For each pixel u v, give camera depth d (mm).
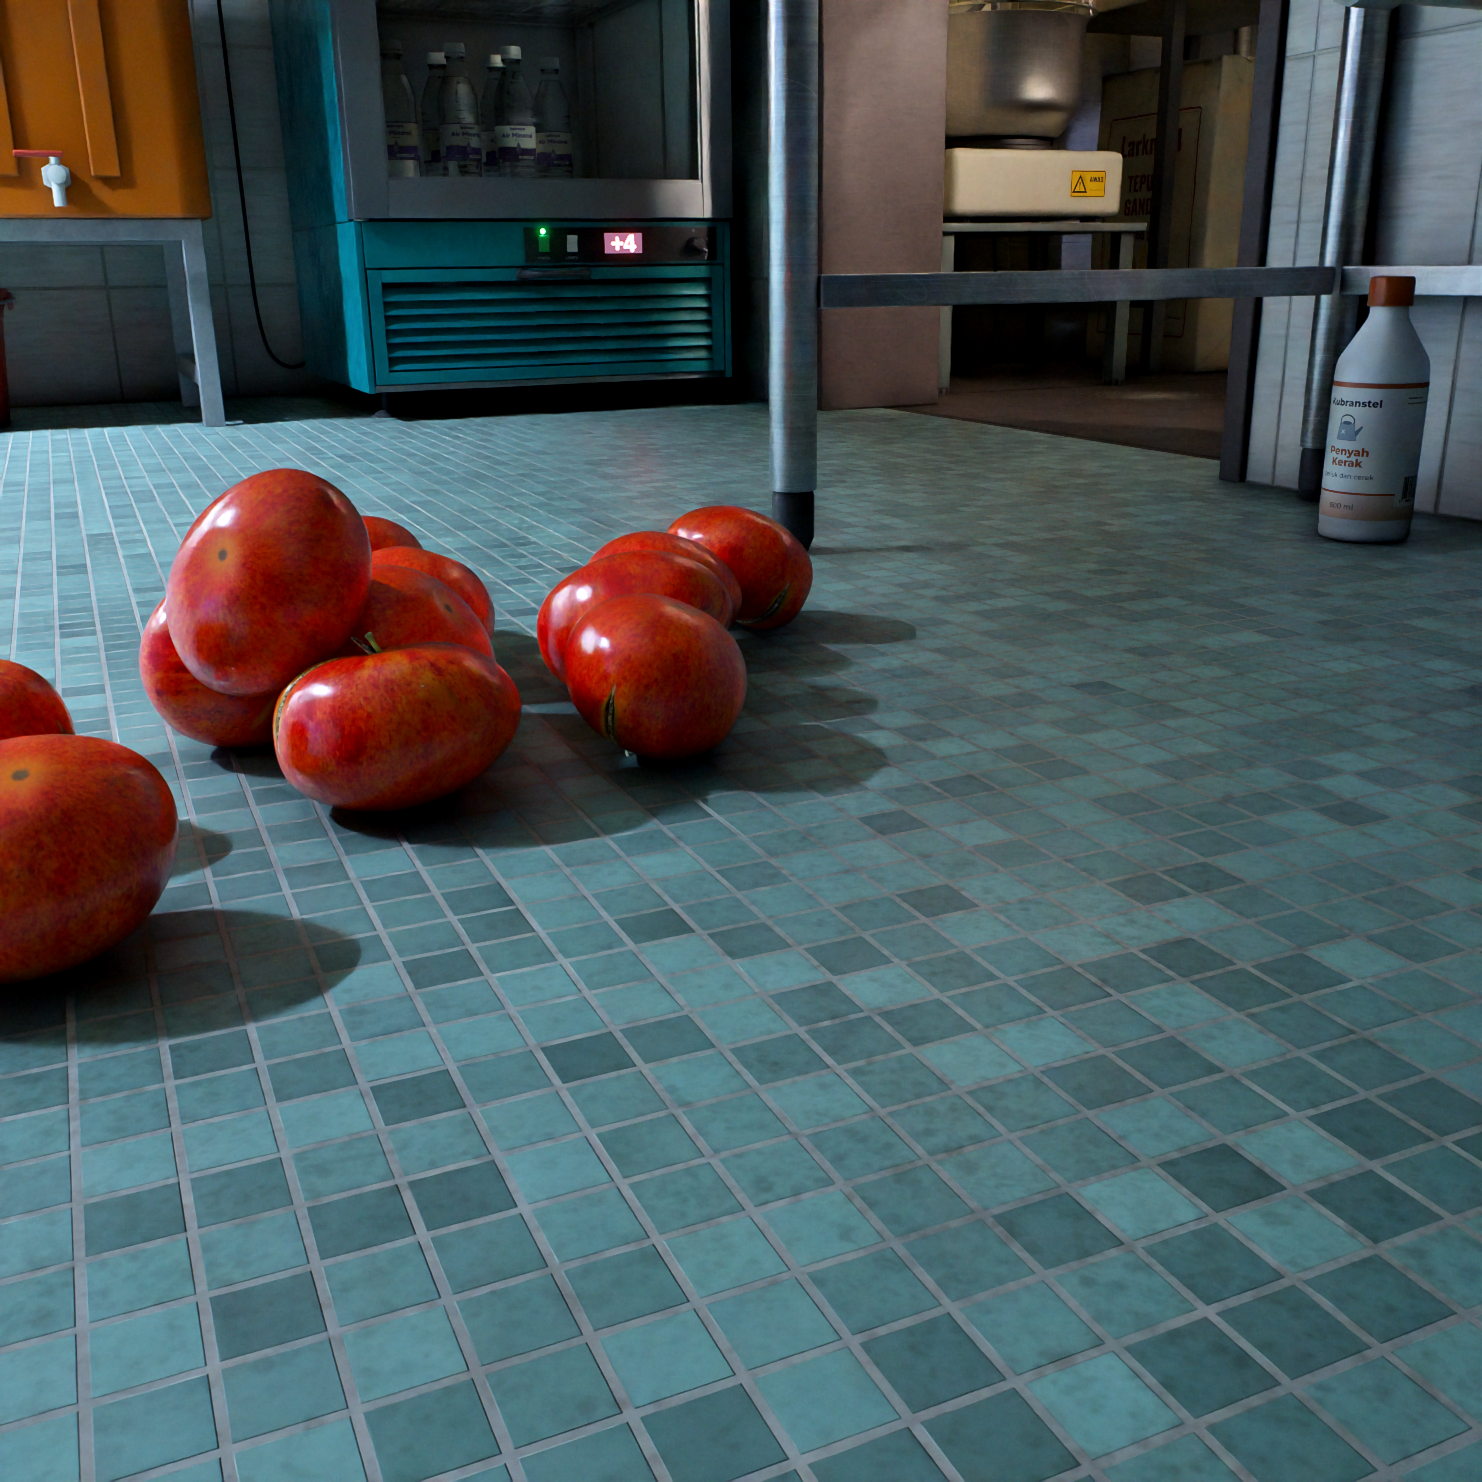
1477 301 1236
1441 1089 405
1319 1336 313
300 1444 288
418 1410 296
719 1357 309
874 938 500
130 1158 382
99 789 469
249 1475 280
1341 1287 327
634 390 2762
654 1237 348
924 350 2362
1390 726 718
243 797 644
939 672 825
